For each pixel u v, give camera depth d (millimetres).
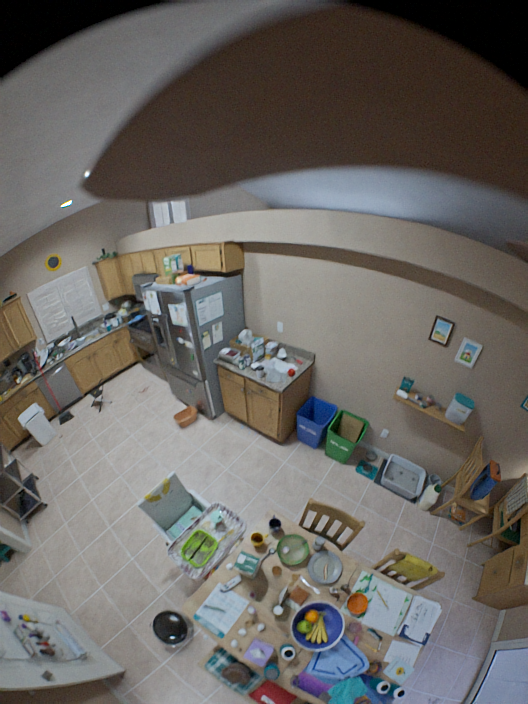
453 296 1266
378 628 886
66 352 3227
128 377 4085
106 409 3453
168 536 1477
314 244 1592
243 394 2633
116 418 3293
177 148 87
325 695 626
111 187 138
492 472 1422
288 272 2062
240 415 2965
